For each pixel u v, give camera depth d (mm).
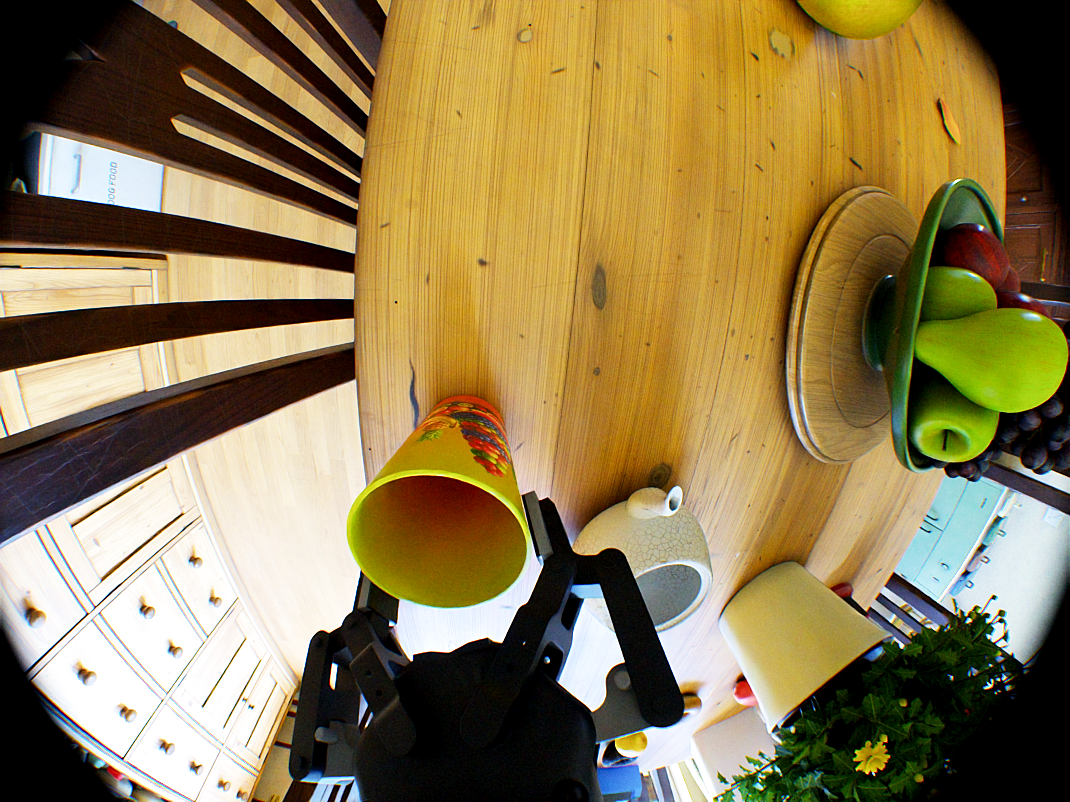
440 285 208
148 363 734
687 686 420
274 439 989
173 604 740
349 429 1007
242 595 1151
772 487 292
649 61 170
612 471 262
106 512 545
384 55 154
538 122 181
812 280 205
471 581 144
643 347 234
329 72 665
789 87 176
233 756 741
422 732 64
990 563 735
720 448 268
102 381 562
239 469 1007
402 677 84
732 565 322
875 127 186
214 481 1011
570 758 55
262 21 106
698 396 250
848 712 136
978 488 742
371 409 228
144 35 52
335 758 64
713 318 232
